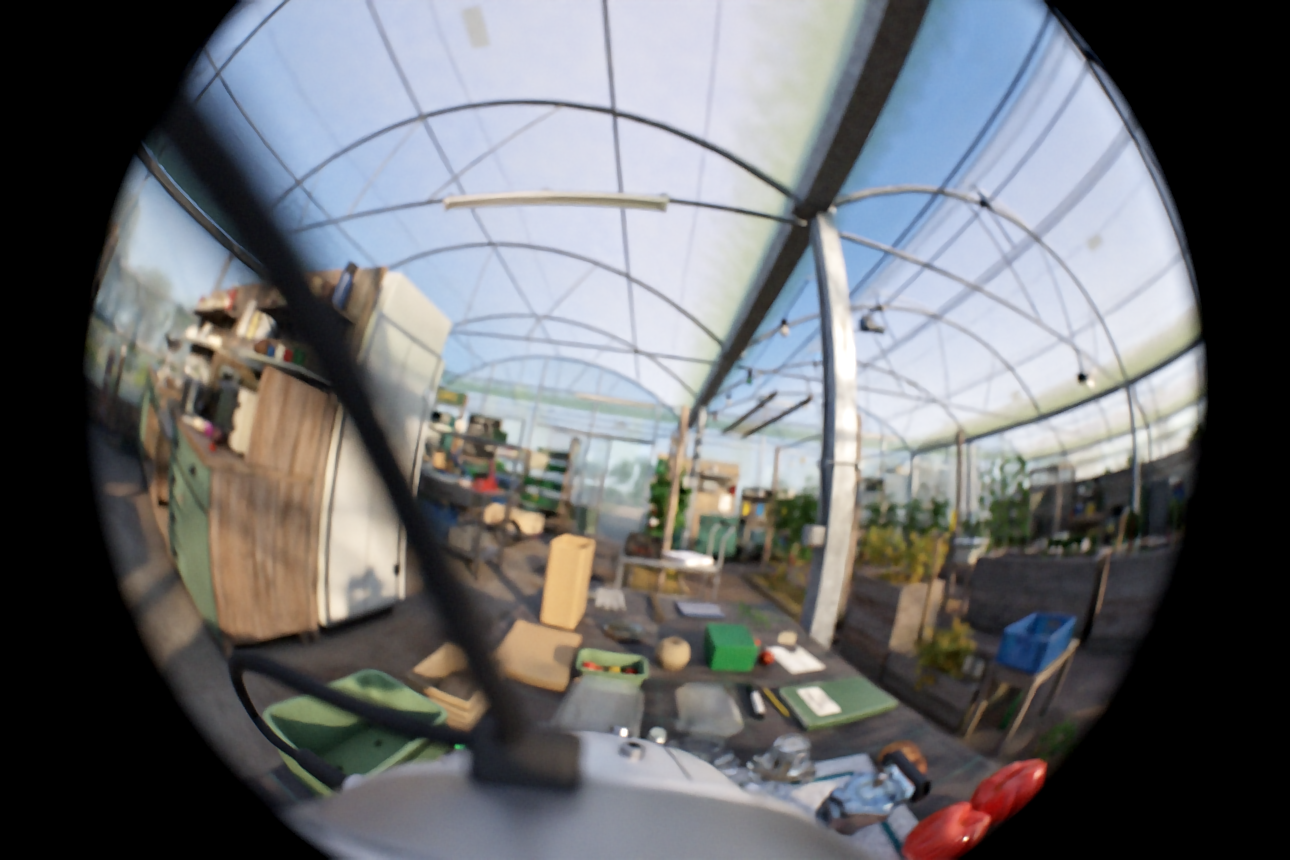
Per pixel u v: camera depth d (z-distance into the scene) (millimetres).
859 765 221
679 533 6060
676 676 587
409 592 1940
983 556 1906
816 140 1127
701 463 6919
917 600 1480
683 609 1038
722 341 3420
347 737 122
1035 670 357
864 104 818
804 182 1347
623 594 1164
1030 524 3101
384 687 203
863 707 372
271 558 720
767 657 636
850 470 1083
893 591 1589
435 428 3620
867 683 459
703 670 621
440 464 4750
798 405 3233
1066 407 2503
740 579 4521
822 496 1111
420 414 1873
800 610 2896
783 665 635
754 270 2276
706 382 4466
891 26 453
